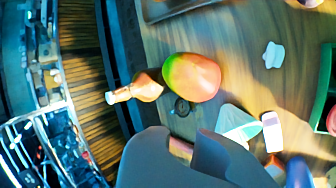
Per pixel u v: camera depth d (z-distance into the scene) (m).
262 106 0.224
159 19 0.309
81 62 1.414
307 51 0.131
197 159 0.096
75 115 1.324
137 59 1.556
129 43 1.574
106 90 1.700
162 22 0.331
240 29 0.212
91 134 1.494
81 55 1.409
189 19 0.278
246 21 0.198
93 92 1.547
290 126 0.184
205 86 0.210
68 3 1.175
